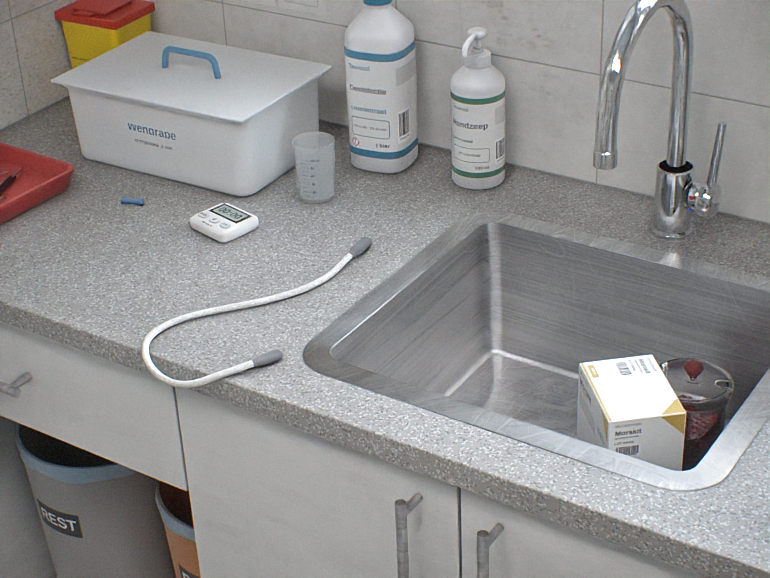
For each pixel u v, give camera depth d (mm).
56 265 1739
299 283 1678
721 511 1294
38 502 2185
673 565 1305
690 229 1742
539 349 1829
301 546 1596
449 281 1744
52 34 2141
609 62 1478
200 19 2127
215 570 1709
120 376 1641
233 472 1604
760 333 1645
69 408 1726
